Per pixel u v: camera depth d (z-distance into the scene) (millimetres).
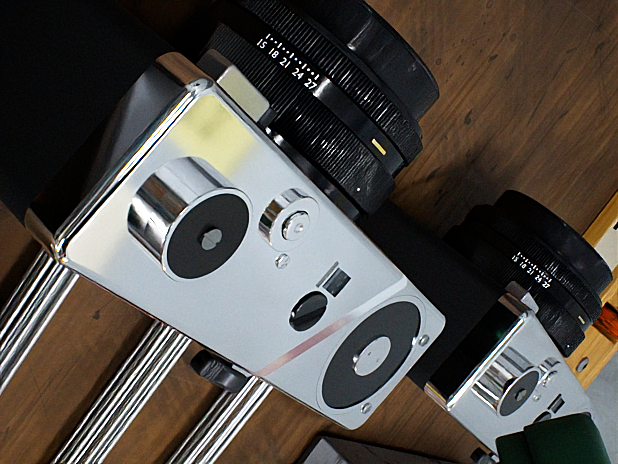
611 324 423
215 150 149
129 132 142
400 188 322
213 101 144
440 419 441
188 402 311
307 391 205
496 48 315
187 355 297
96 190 140
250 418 339
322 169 188
